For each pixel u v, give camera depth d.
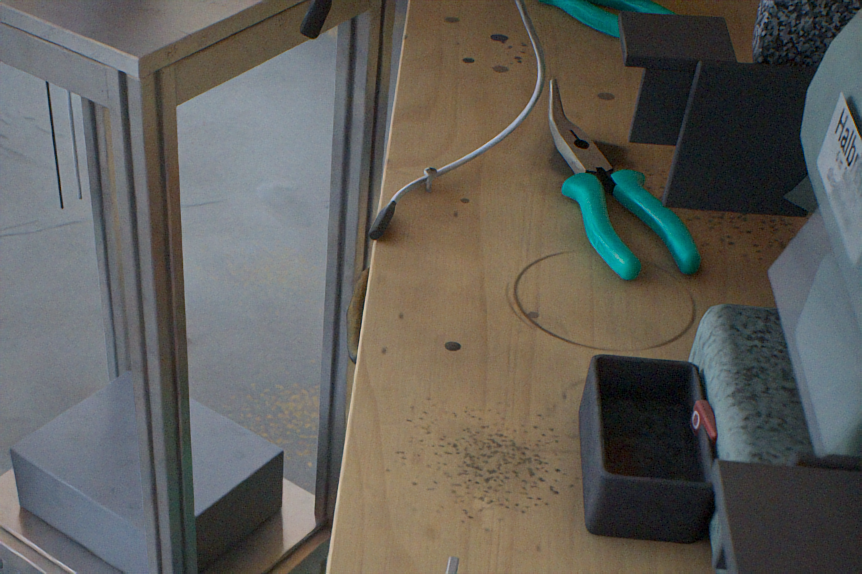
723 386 0.559
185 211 2.490
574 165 0.781
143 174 1.039
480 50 0.912
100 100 1.026
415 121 0.834
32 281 2.313
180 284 1.142
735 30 0.940
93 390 2.087
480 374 0.641
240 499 1.572
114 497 1.532
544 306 0.684
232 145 2.682
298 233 2.436
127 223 1.089
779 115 0.599
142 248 1.094
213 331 2.206
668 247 0.718
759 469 0.387
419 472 0.588
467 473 0.588
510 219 0.748
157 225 1.078
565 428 0.611
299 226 2.454
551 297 0.690
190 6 1.038
